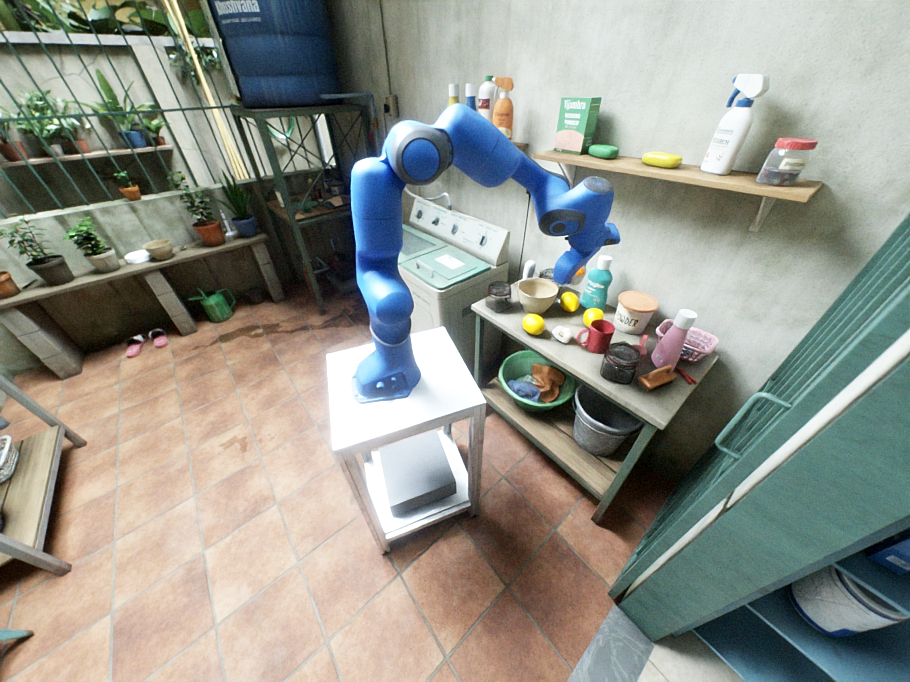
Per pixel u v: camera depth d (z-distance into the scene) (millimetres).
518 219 1594
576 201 753
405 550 1323
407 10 1604
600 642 1089
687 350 1061
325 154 4207
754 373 1075
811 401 491
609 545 1317
